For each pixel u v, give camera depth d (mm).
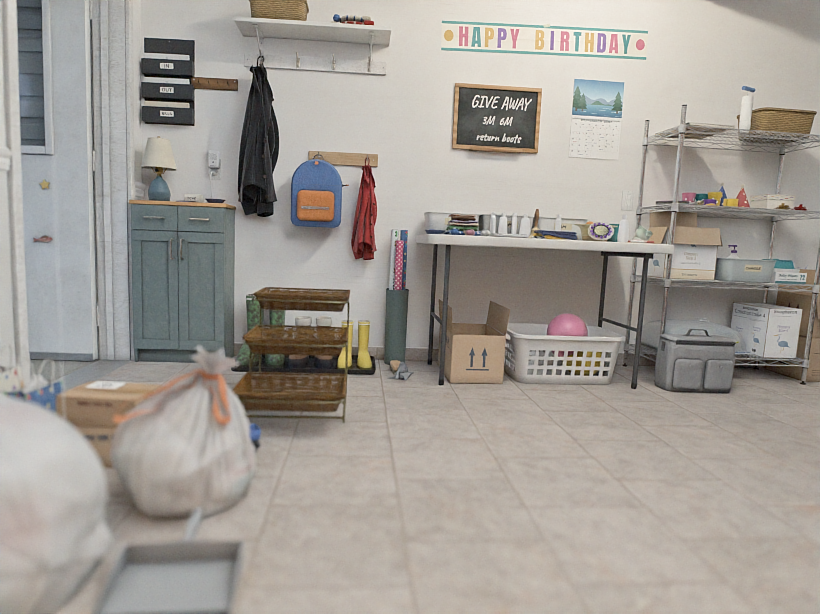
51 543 912
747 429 2173
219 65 2934
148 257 2809
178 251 2810
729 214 3243
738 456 1874
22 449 938
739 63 3130
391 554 1207
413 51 2996
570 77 3073
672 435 2069
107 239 2804
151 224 2783
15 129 1838
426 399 2423
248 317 2940
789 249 3299
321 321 2963
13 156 1833
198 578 1085
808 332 2951
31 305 2793
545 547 1259
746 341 3129
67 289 2790
